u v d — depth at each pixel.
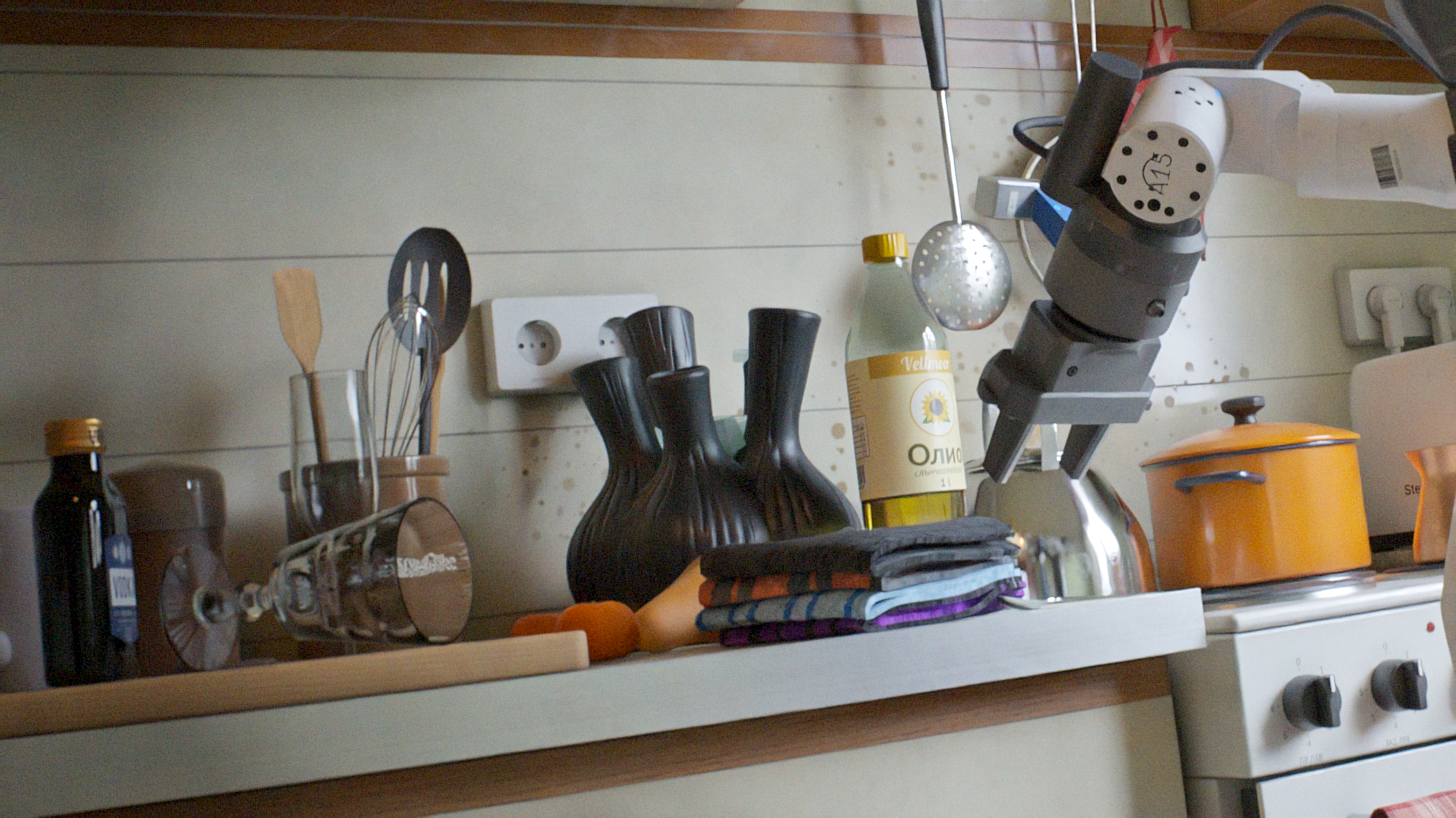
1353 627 1.378
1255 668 1.328
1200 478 1.770
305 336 1.491
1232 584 1.796
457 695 1.064
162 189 1.588
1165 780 1.343
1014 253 2.011
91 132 1.565
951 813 1.255
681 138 1.841
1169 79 1.324
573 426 1.740
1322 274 2.220
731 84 1.877
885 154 1.952
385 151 1.692
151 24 1.603
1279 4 2.116
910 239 1.951
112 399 1.541
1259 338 2.158
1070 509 1.684
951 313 1.886
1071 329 1.339
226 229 1.610
